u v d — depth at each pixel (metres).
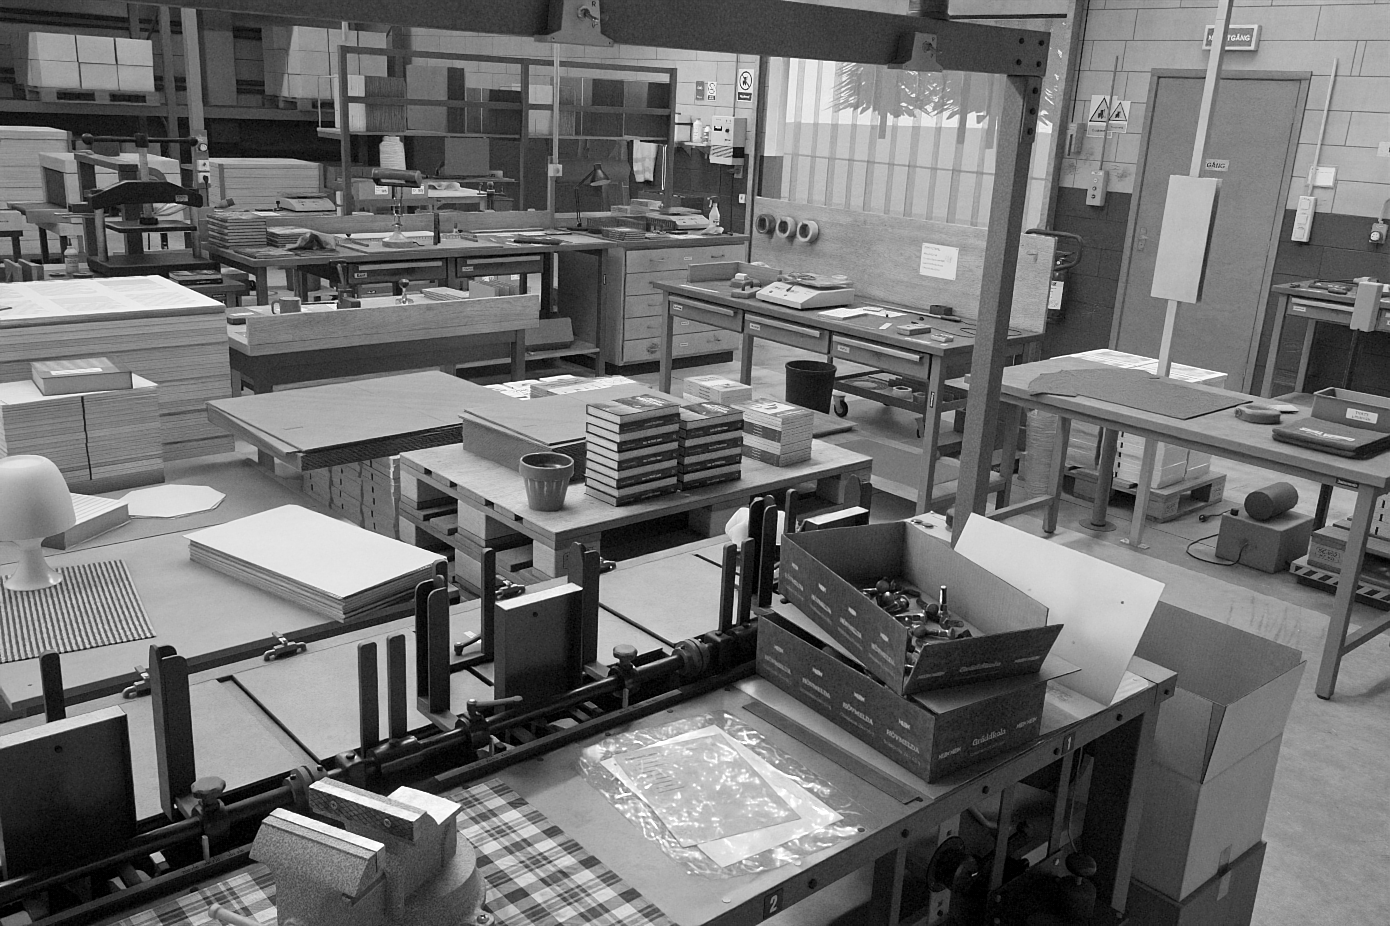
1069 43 8.533
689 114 11.739
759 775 1.757
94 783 1.468
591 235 7.973
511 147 14.111
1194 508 5.940
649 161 12.231
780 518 2.609
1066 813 2.316
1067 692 2.059
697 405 3.505
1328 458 3.967
